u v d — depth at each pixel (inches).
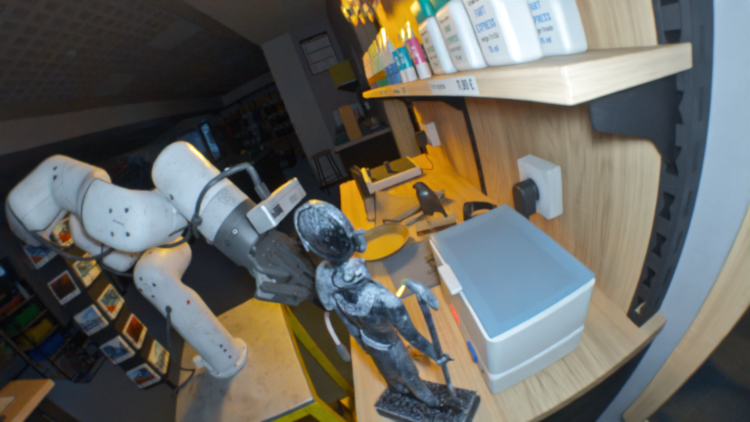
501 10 5.69
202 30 107.52
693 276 6.16
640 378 9.46
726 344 3.61
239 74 245.72
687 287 6.50
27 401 11.79
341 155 93.08
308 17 129.16
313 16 130.59
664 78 4.36
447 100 24.04
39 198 8.63
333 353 59.95
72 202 9.78
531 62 6.24
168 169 10.99
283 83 154.19
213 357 18.81
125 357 30.27
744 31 2.59
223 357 19.33
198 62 150.29
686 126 4.59
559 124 12.15
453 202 29.04
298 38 144.60
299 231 7.55
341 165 176.56
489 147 22.61
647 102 4.62
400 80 22.90
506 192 22.43
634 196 8.07
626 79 3.84
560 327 8.49
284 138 356.27
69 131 83.42
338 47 149.29
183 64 137.06
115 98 112.58
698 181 5.35
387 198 33.87
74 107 83.81
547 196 13.65
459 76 8.46
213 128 345.36
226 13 80.46
